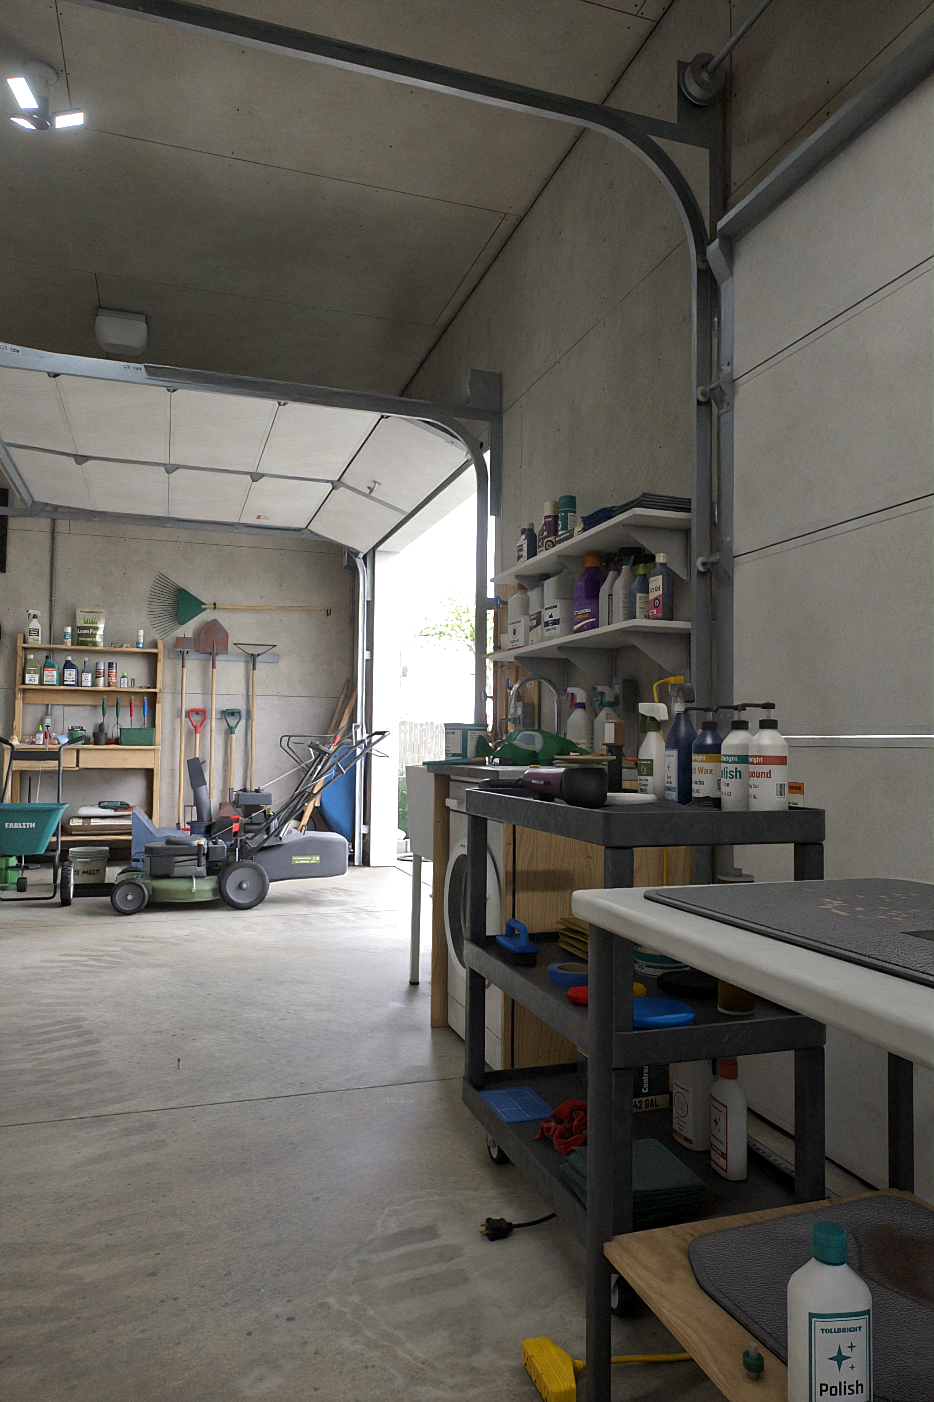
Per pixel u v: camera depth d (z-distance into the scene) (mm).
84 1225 1810
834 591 2140
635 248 3220
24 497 6071
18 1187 1960
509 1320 1528
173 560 7429
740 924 1070
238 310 5223
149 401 4363
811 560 2219
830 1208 1383
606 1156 1300
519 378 4265
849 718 2083
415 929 3635
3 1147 2150
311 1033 3015
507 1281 1639
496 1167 2079
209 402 4366
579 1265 1692
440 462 4834
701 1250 1260
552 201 3943
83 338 5612
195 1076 2618
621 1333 1498
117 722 7189
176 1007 3289
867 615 2037
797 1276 943
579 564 3263
